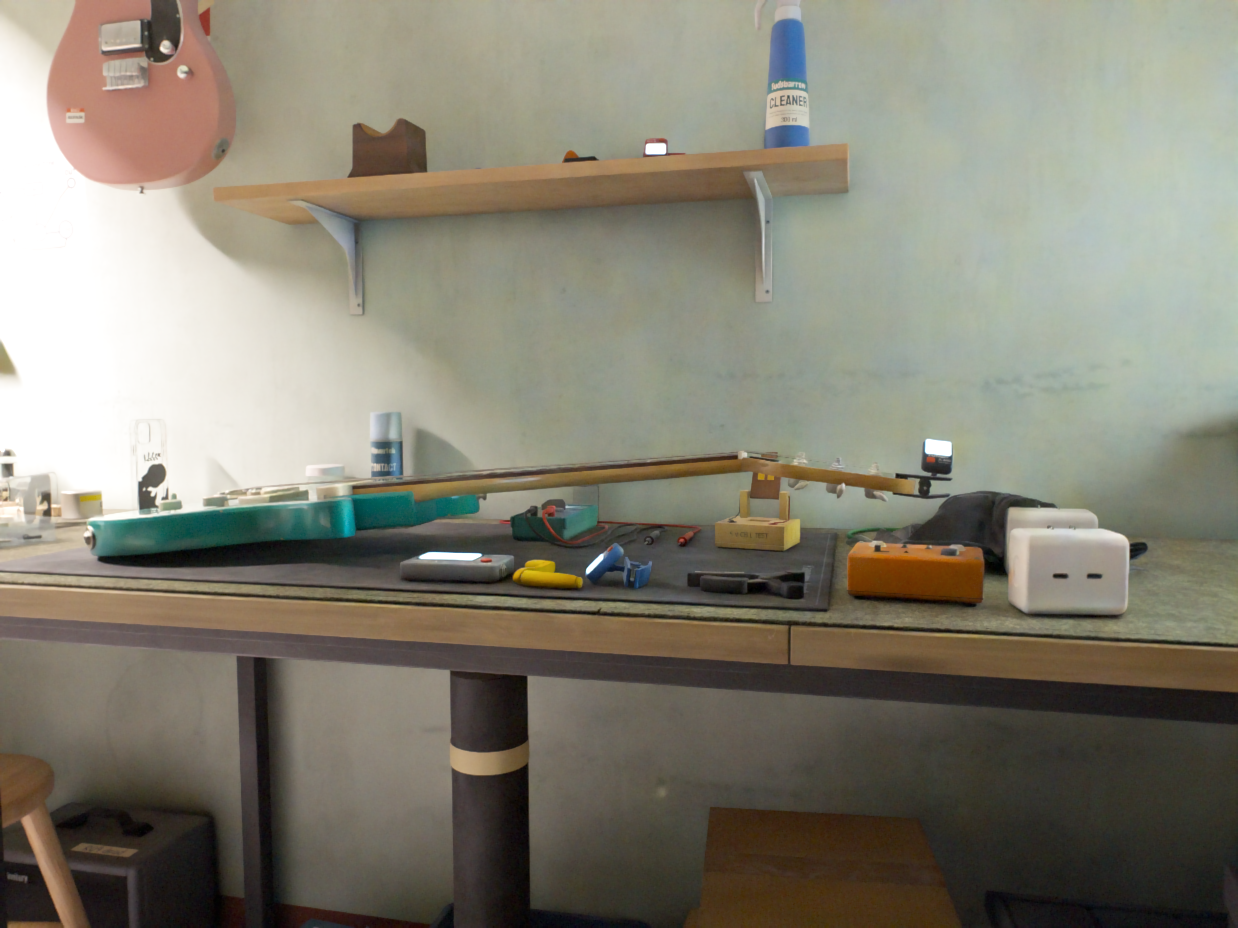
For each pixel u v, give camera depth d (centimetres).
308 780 160.5
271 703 161.2
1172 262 123.2
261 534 106.0
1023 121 126.3
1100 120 124.1
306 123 152.0
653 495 142.3
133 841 153.8
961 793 134.4
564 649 82.7
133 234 161.4
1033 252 127.1
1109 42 123.2
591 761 147.8
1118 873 130.0
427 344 149.6
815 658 77.4
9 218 167.3
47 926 141.4
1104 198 124.6
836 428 135.1
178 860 154.8
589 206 140.6
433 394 149.9
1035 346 127.9
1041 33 125.0
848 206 132.5
